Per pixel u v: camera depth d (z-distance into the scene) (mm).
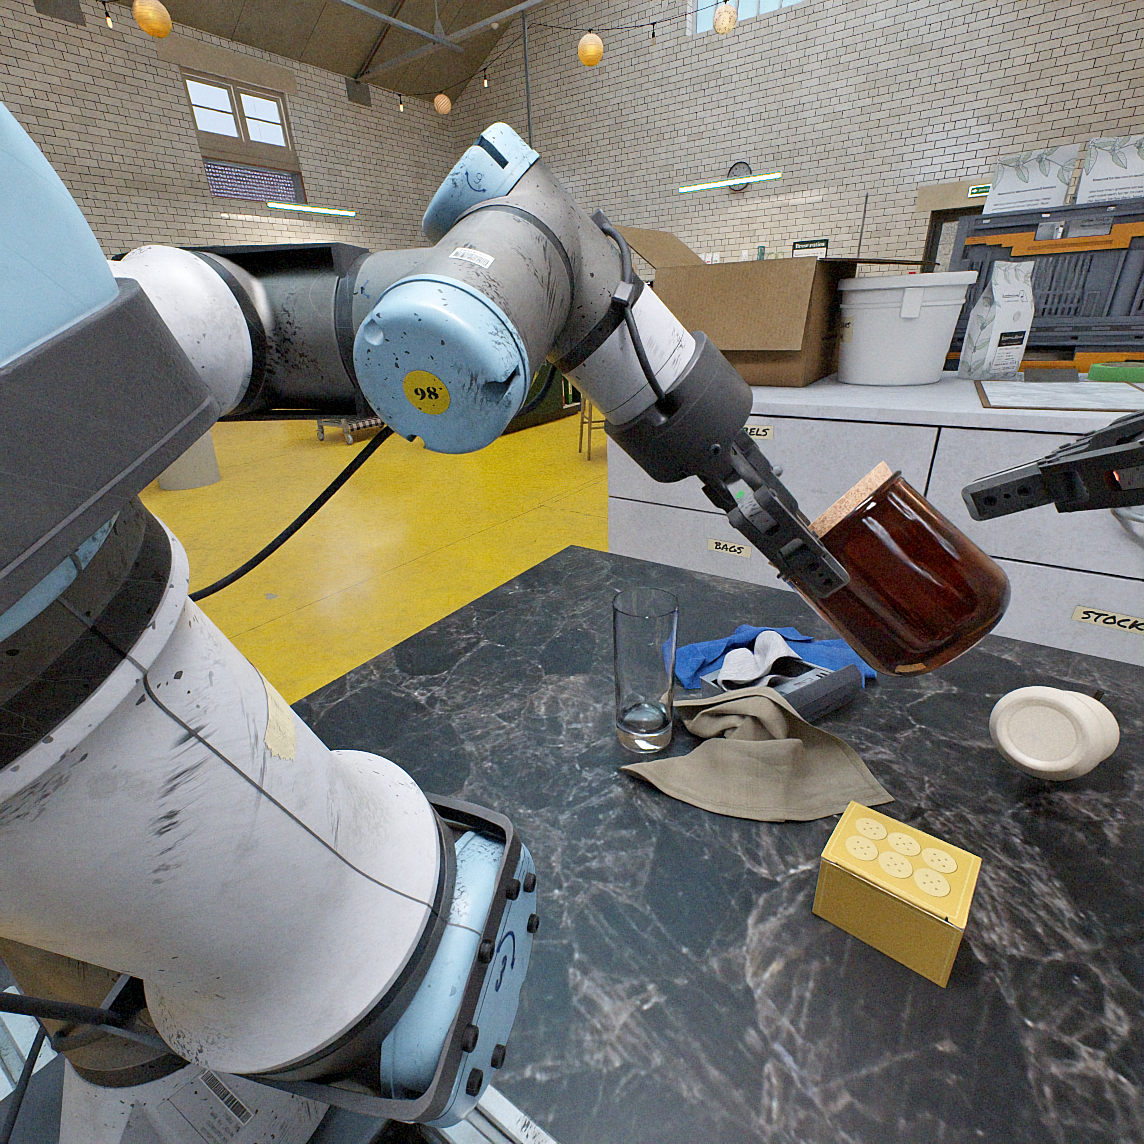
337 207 10427
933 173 8167
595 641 802
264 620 2737
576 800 547
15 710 81
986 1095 341
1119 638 909
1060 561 915
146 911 116
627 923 438
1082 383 1086
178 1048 164
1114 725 540
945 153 8031
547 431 6571
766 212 9431
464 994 189
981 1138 324
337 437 6674
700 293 1245
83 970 218
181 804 112
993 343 1172
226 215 9070
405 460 5545
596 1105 341
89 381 74
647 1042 369
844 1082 348
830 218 8989
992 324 1166
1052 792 538
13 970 232
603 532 3623
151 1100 260
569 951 421
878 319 1145
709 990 395
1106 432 280
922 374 1167
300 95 9589
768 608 869
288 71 9378
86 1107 263
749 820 519
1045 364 1311
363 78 10155
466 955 192
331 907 158
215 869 123
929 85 7893
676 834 509
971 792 541
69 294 72
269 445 6390
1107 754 541
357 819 169
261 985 152
